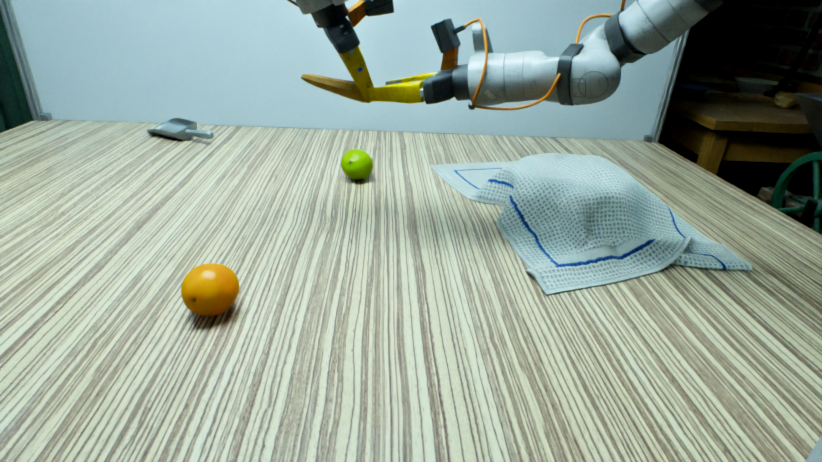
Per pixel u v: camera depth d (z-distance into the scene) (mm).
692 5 563
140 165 1052
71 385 488
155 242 756
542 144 1379
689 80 2186
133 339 554
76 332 559
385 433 457
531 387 521
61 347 536
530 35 1321
